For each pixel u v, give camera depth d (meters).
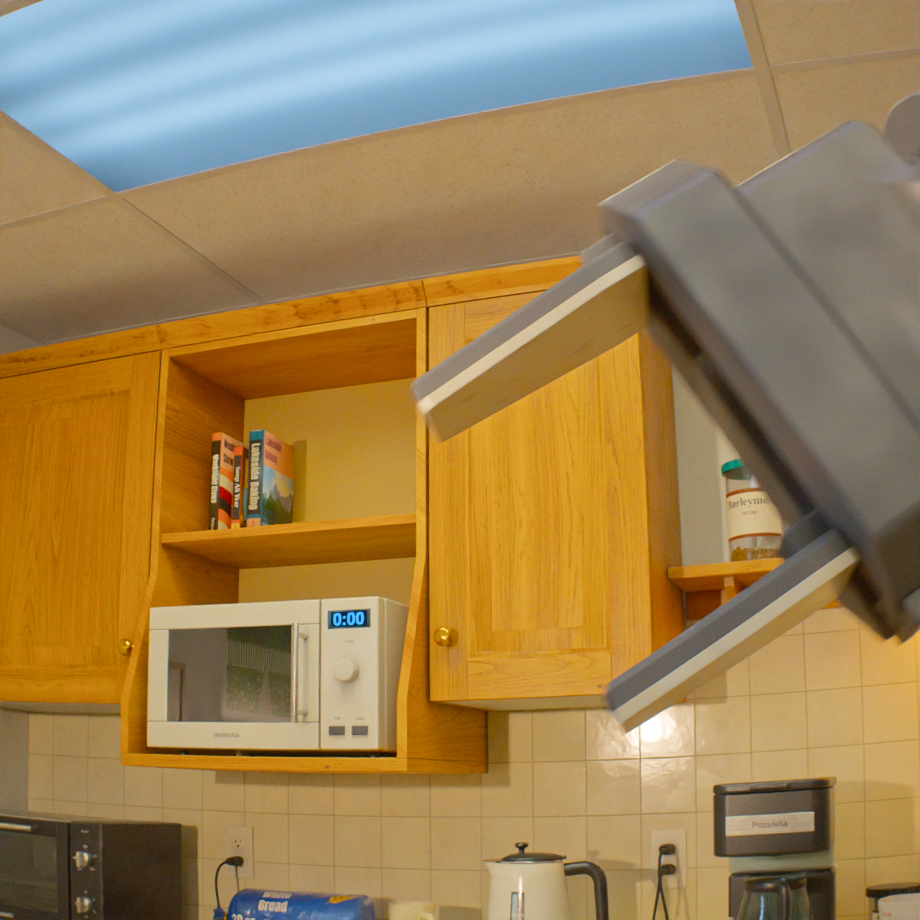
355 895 2.286
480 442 2.234
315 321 2.412
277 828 2.533
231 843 2.555
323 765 2.089
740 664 2.284
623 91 1.943
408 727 2.060
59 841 2.283
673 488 2.350
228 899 2.532
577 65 1.873
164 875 2.435
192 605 2.516
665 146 2.123
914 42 1.755
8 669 2.487
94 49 1.784
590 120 2.040
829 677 2.217
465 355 0.284
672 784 2.272
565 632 2.092
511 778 2.386
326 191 2.290
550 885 1.975
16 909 2.287
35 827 2.302
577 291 0.281
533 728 2.396
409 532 2.327
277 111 2.000
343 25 1.761
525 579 2.138
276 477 2.575
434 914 2.164
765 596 0.251
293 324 2.428
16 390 2.659
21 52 1.772
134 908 2.316
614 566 2.087
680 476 2.424
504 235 2.488
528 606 2.124
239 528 2.370
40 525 2.543
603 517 2.121
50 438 2.589
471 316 2.296
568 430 2.176
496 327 0.284
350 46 1.817
